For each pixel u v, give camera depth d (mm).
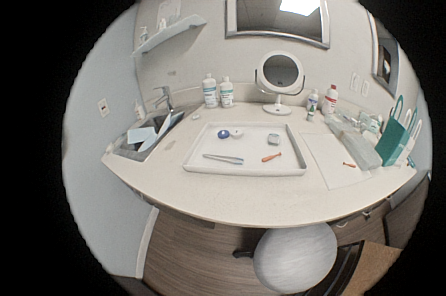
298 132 300
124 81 290
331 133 305
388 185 112
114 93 245
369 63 184
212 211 141
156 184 167
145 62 329
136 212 454
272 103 465
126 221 321
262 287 305
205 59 389
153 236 509
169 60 365
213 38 309
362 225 469
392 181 112
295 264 210
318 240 265
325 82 393
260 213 140
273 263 230
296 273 178
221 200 156
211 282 323
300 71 295
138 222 437
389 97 225
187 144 264
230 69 428
